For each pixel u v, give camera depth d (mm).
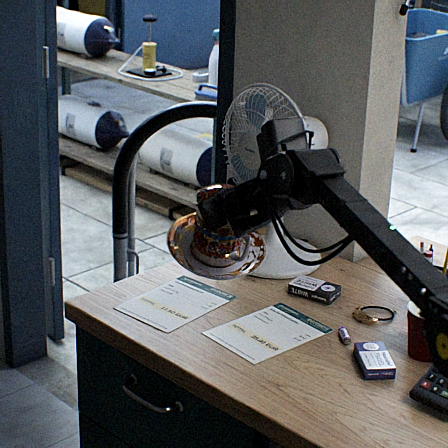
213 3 7451
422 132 6257
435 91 5891
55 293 3557
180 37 7397
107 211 4847
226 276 1532
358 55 2051
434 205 5069
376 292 2064
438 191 5264
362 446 1551
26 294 3401
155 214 4831
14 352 3438
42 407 3238
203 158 4563
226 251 1530
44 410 3223
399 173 5509
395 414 1639
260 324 1916
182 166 4625
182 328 1896
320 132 2107
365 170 2135
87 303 1977
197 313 1950
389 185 2221
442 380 1642
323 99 2149
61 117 5231
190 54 7497
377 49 2037
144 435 1926
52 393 3319
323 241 2254
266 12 2204
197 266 1544
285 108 2236
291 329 1901
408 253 1113
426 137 6161
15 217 3270
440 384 1638
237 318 1940
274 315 1952
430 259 1916
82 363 2022
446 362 984
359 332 1901
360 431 1590
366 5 2003
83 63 4945
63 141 5291
